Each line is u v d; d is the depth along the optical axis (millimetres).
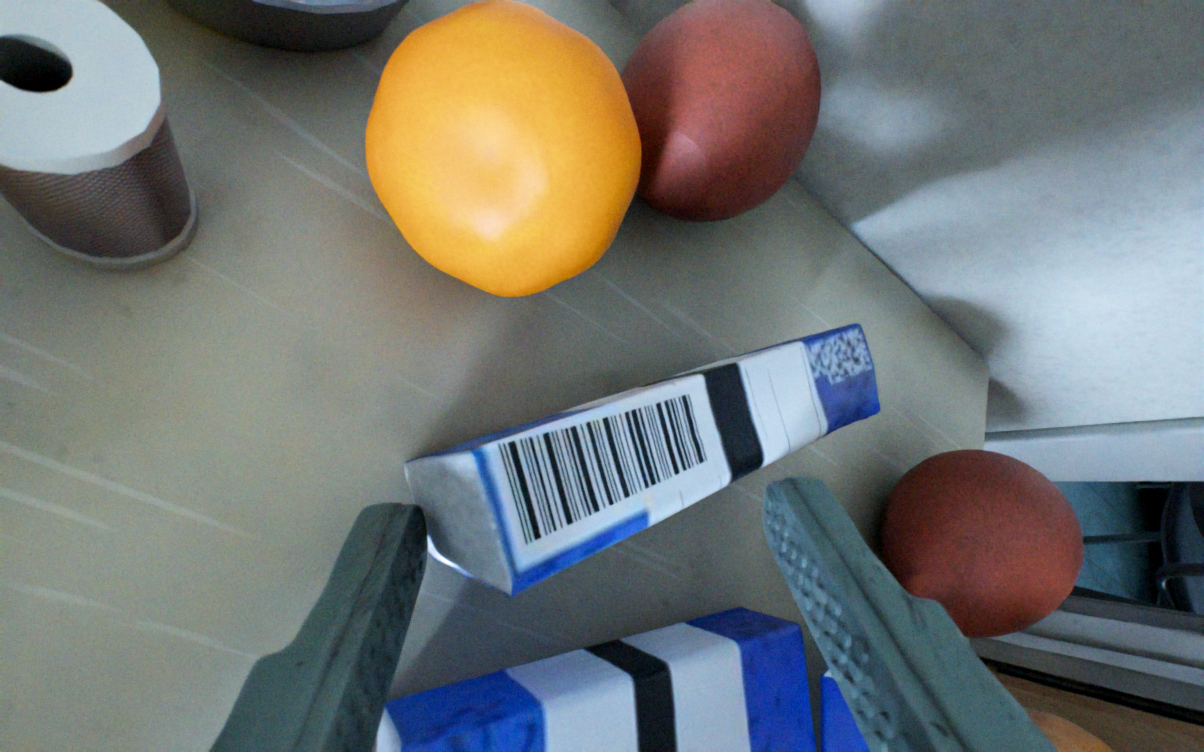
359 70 139
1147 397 276
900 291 256
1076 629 1030
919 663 74
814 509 104
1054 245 218
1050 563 164
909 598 84
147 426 105
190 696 101
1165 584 1174
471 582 131
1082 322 247
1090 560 2024
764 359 119
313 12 113
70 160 72
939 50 171
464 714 109
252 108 124
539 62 97
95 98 74
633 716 121
